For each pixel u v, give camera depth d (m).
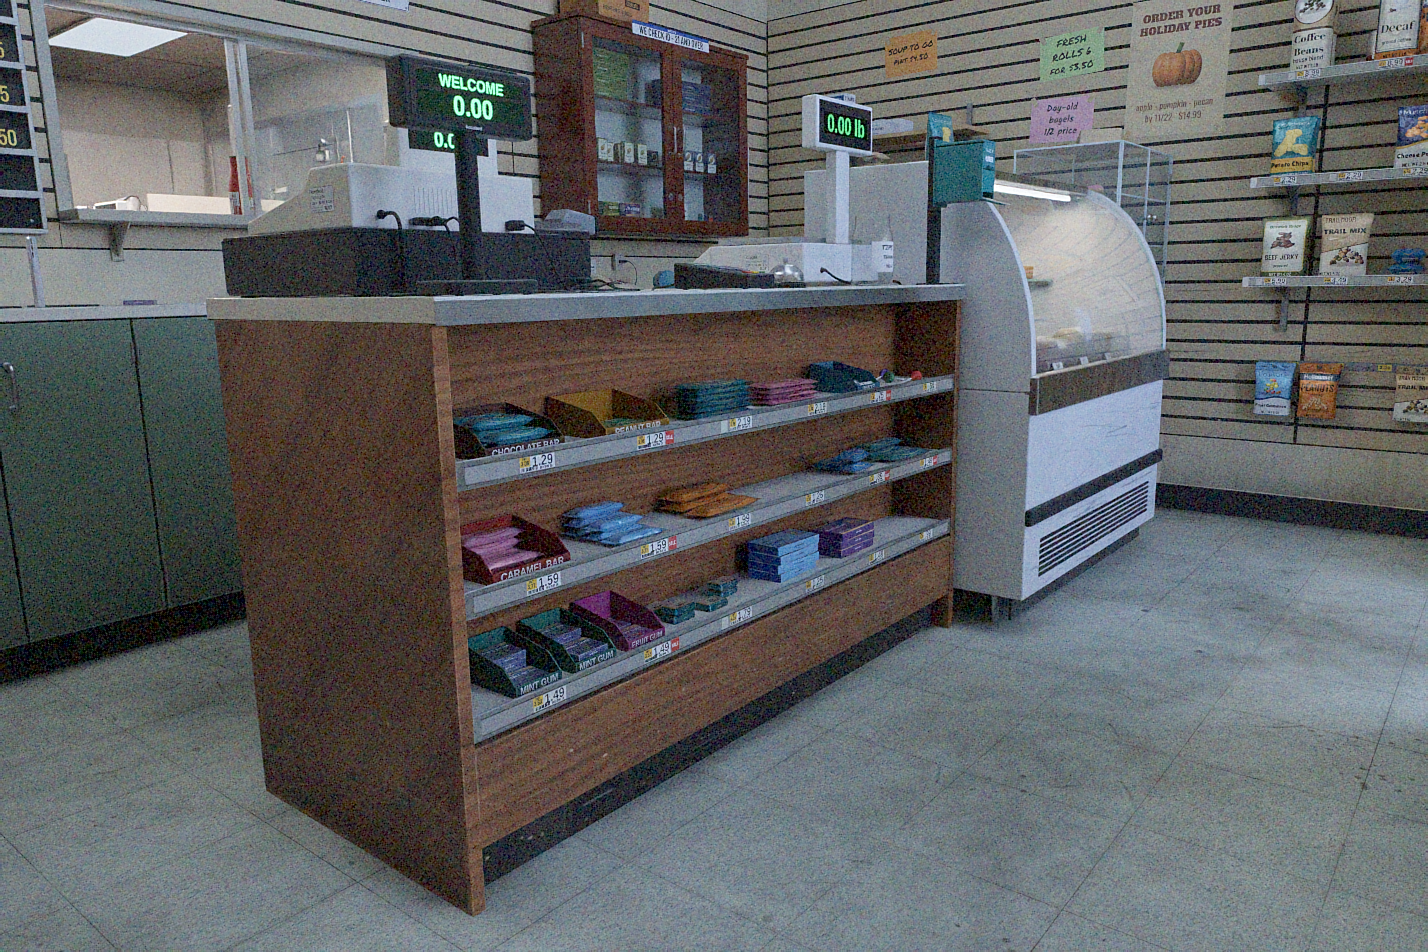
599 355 1.809
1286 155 3.423
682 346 1.984
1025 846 1.659
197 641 2.695
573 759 1.629
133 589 2.569
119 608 2.547
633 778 1.824
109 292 2.766
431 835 1.532
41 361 2.356
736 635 1.945
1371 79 3.423
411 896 1.550
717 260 2.554
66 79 7.801
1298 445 3.736
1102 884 1.552
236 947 1.436
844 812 1.774
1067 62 4.039
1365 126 3.453
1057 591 3.005
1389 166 3.429
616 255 4.230
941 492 2.646
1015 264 2.474
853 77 4.651
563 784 1.617
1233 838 1.672
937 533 2.589
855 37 4.614
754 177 4.953
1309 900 1.504
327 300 1.479
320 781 1.736
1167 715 2.145
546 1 3.837
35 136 2.593
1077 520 2.866
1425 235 3.397
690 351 2.005
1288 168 3.430
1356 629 2.643
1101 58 3.955
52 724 2.190
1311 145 3.382
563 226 1.943
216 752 2.044
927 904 1.509
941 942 1.422
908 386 2.383
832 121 2.413
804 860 1.629
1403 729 2.061
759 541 2.157
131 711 2.251
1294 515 3.777
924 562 2.549
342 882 1.589
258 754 2.033
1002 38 4.189
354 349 1.454
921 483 2.680
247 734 2.125
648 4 3.948
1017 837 1.685
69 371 2.404
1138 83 3.885
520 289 1.439
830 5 4.666
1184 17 3.749
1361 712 2.144
